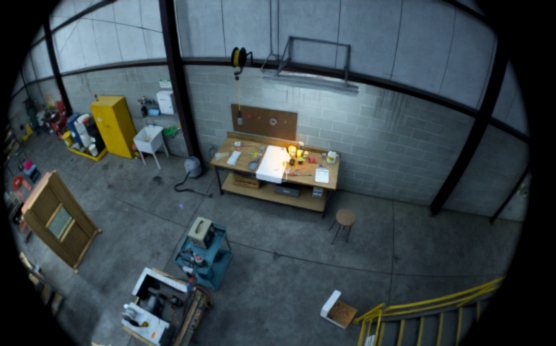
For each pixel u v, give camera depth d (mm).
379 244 4039
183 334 2343
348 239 4175
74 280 3212
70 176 5349
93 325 2627
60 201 3151
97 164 5703
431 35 2556
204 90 4345
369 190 4798
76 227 3589
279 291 3524
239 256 3999
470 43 2292
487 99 2553
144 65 4273
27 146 6680
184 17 3545
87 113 6001
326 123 4088
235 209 4730
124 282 3438
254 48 3692
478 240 3674
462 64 2601
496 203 3730
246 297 3449
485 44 2131
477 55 2344
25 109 6872
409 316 2432
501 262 3041
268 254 4027
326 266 3816
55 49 4705
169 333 2218
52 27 4110
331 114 3942
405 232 4162
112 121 5040
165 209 4700
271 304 3359
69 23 3967
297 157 4380
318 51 3434
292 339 2902
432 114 3262
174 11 3330
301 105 4004
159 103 4667
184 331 2377
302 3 2967
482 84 2605
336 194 4954
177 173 5444
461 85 2837
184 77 4256
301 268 3815
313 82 3003
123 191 5021
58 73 5105
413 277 3439
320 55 3471
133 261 3782
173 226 4411
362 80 3362
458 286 3047
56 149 6330
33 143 6794
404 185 4415
